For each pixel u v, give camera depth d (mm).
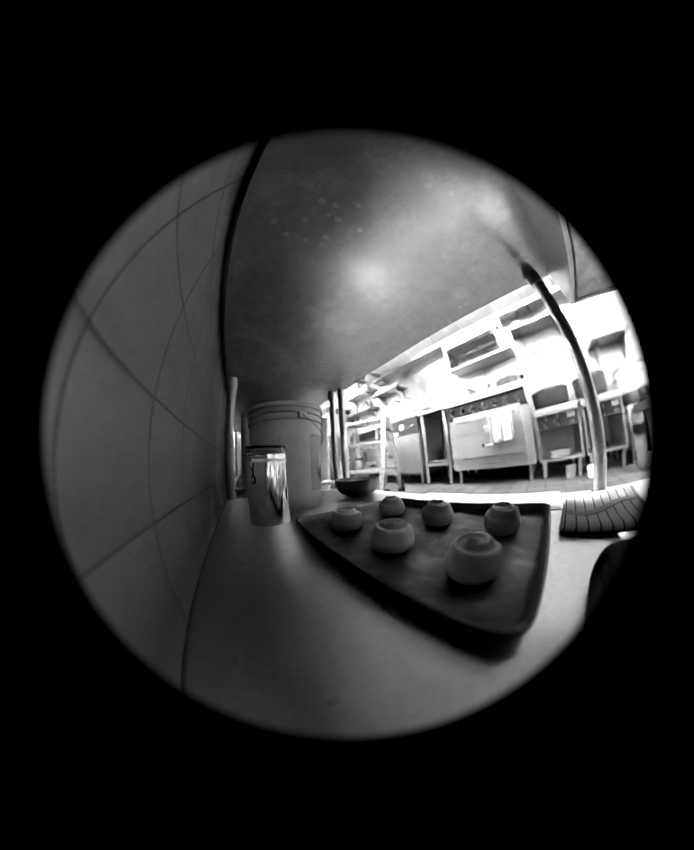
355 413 4363
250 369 789
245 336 555
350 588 173
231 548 264
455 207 145
